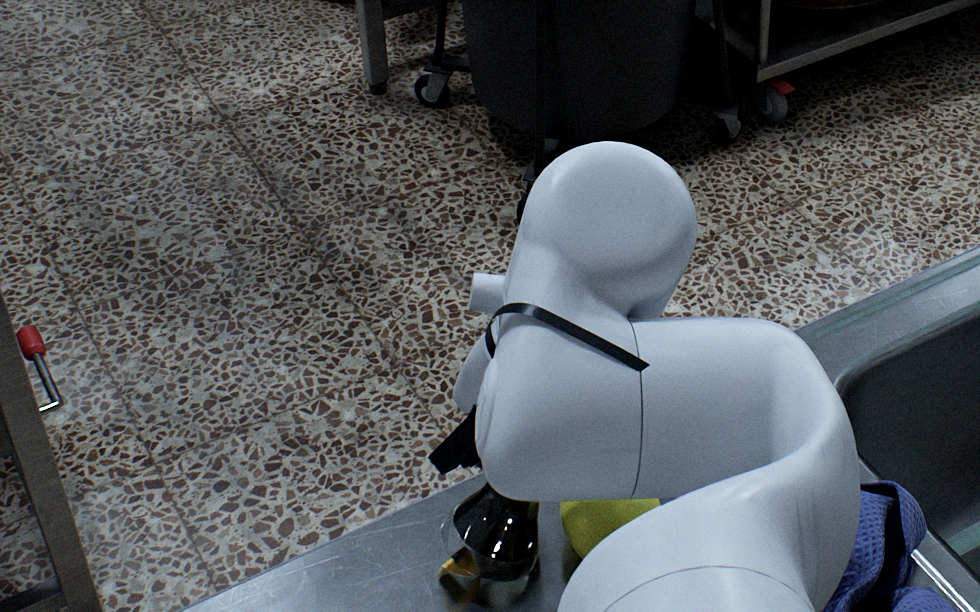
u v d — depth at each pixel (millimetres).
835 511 550
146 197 2888
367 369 2541
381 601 1162
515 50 2749
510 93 2823
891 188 2952
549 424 606
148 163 2970
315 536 2266
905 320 1424
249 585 1171
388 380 2522
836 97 3192
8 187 2903
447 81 3111
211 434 2421
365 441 2415
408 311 2653
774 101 3063
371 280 2715
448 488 1251
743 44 3070
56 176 2933
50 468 1920
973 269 1483
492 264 2755
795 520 528
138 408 2462
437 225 2838
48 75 3201
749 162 3009
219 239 2795
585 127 2829
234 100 3142
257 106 3127
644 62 2782
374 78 3134
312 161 2985
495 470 616
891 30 3155
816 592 540
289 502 2316
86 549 2240
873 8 3172
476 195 2911
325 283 2706
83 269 2724
